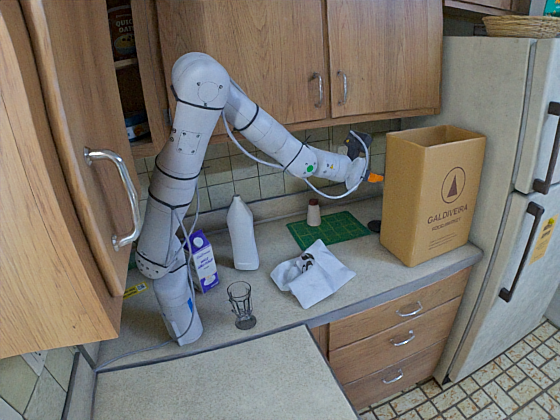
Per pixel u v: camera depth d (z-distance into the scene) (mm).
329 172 791
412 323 1107
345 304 914
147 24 718
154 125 836
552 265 1196
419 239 985
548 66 678
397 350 1159
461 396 1360
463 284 1129
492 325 1169
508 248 957
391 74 986
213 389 680
